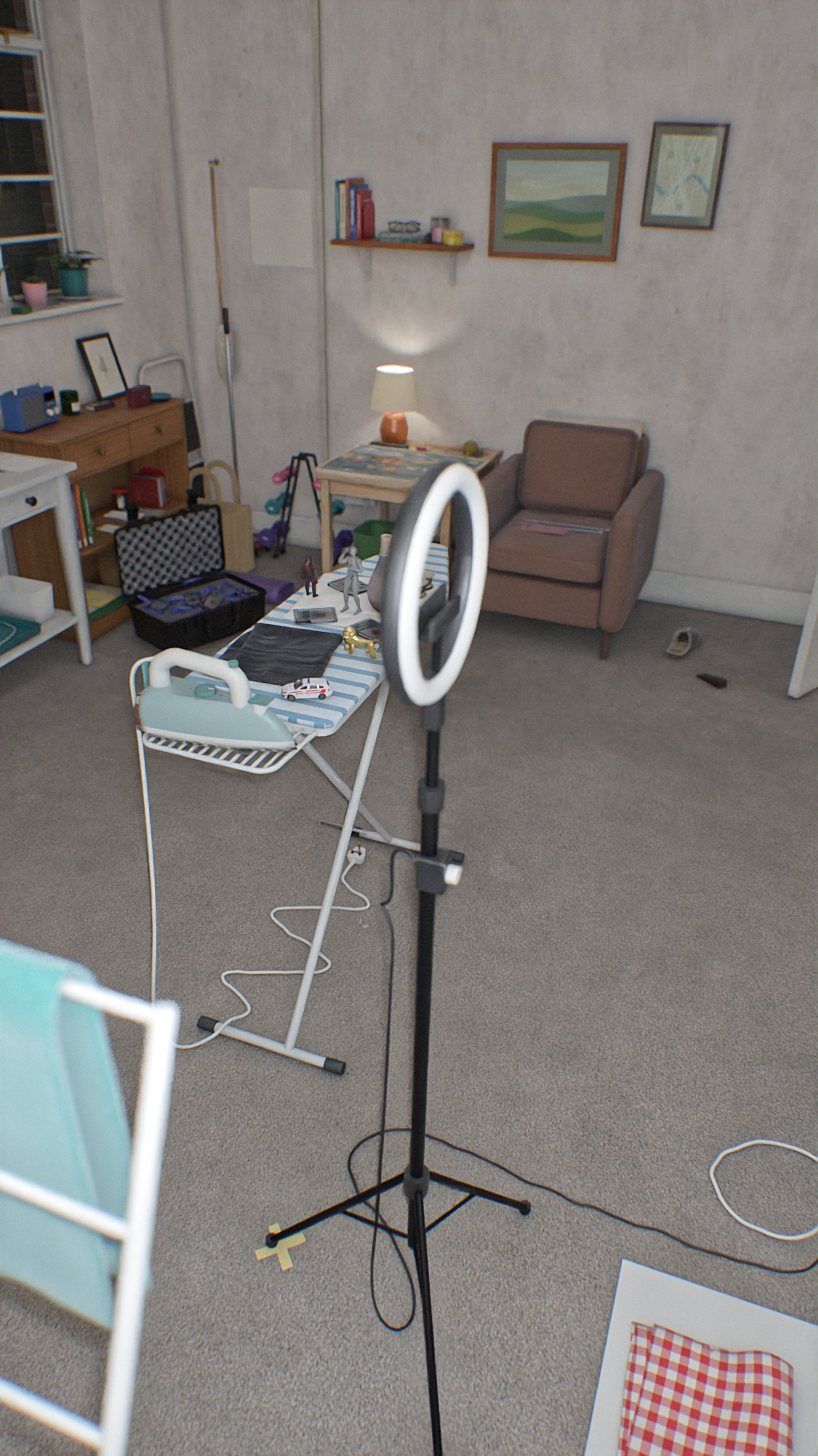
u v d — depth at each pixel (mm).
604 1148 1997
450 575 4207
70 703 3536
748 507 4144
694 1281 1764
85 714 3471
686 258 3803
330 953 2464
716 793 3124
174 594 4085
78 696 3583
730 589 4312
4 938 2485
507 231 3976
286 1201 1881
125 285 4193
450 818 2976
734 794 3122
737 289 3789
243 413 4790
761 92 3481
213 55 4084
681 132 3606
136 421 3932
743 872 2781
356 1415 1565
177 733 1677
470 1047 2215
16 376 3721
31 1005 597
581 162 3767
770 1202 1901
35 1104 642
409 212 4090
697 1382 1606
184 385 4732
